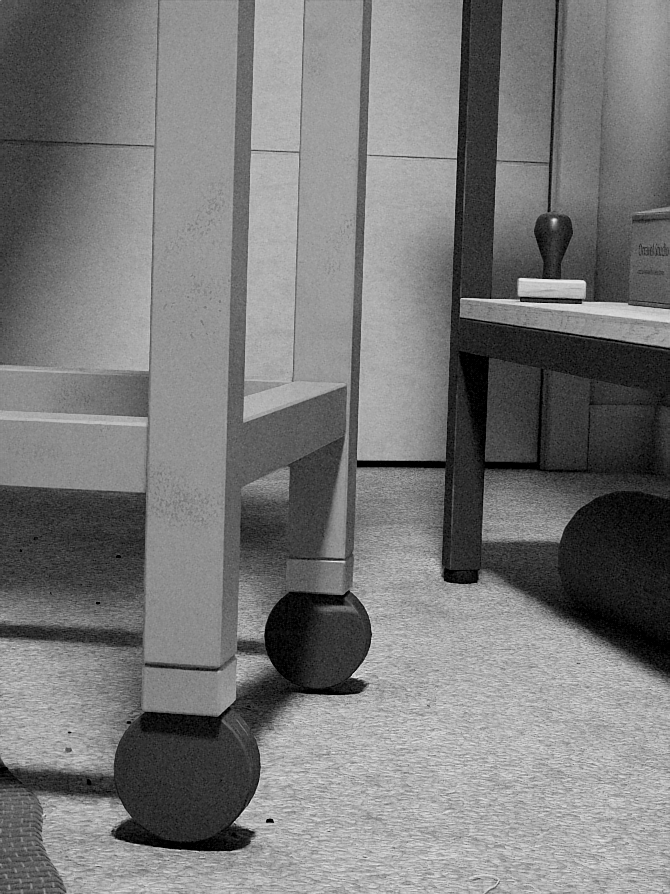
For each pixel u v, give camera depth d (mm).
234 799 981
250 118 978
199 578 966
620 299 2841
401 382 2793
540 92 2791
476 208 1796
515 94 2784
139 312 2711
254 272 2737
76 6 2655
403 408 2797
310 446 1193
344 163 1304
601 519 1659
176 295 956
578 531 1680
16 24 2642
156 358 960
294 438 1142
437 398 2805
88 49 2663
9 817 1023
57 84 2660
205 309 954
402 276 2778
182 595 968
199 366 957
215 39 942
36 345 2688
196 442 961
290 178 2734
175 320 957
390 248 2771
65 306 2691
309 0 1299
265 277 2740
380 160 2756
